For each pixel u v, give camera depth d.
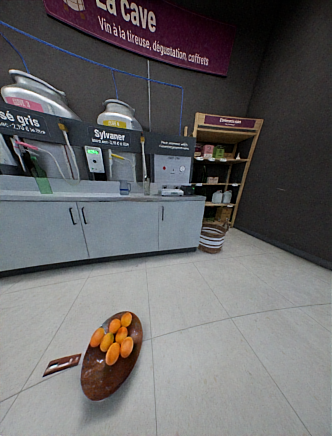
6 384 0.641
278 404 0.594
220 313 0.883
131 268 1.293
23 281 1.157
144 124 1.961
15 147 1.162
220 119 1.777
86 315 0.859
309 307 0.992
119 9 1.590
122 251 1.337
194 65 1.867
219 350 0.707
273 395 0.610
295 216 1.626
